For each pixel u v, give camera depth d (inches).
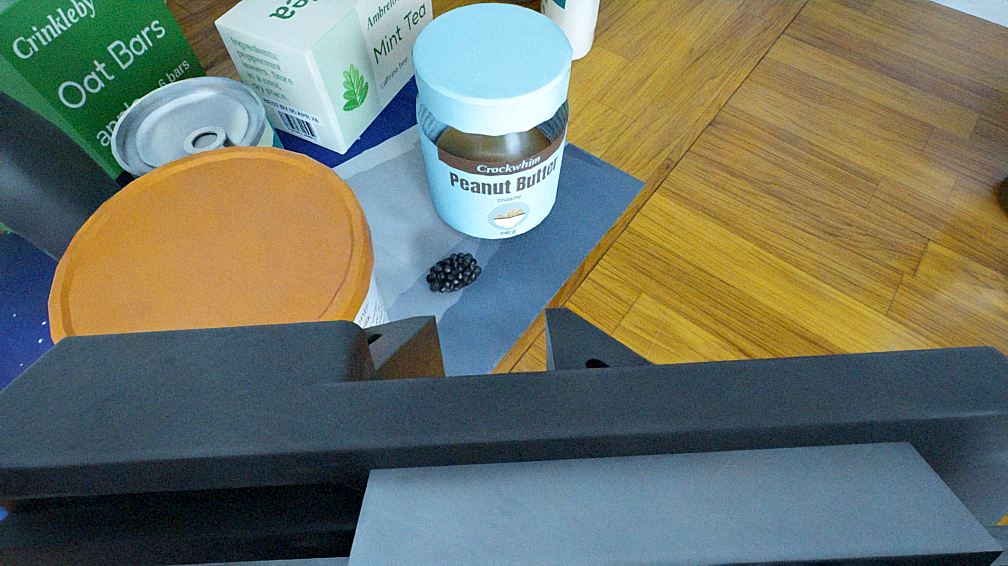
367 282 6.11
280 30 10.26
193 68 12.93
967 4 15.75
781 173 12.28
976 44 14.95
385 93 12.93
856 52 14.70
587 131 12.94
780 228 11.43
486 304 10.33
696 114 13.30
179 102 9.35
